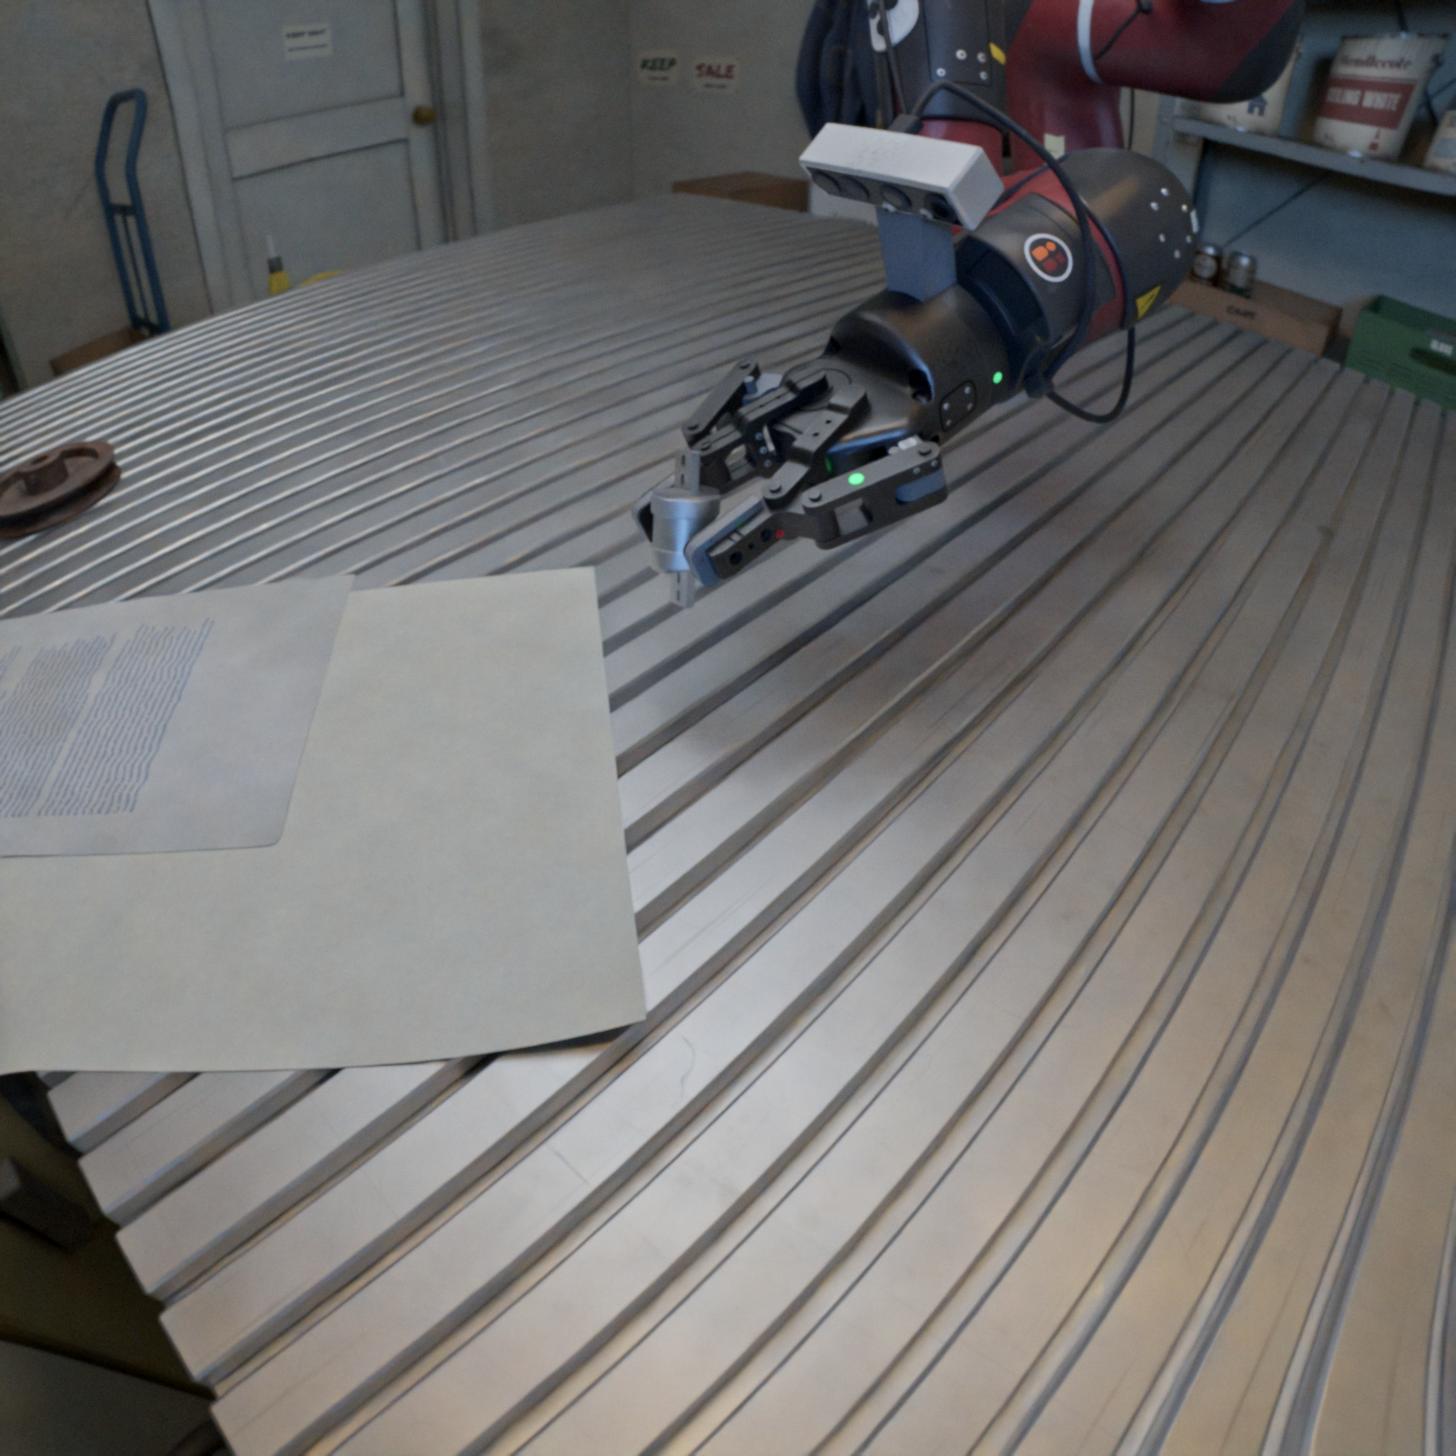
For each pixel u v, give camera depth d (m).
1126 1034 0.291
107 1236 0.680
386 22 2.175
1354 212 1.524
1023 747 0.403
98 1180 0.241
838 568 0.515
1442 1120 0.250
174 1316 0.212
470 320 0.889
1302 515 0.587
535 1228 0.245
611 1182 0.259
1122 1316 0.217
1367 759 0.393
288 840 0.360
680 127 2.694
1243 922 0.324
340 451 0.653
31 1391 0.415
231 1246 0.239
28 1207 0.522
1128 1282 0.225
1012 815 0.372
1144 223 0.381
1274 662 0.454
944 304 0.370
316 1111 0.271
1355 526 0.580
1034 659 0.458
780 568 0.515
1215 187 1.717
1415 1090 0.260
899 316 0.369
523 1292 0.240
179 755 0.397
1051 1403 0.200
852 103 2.117
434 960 0.318
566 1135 0.269
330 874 0.347
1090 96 0.793
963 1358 0.212
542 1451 0.194
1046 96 0.804
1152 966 0.312
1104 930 0.340
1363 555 0.571
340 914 0.332
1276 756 0.396
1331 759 0.393
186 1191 0.243
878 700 0.428
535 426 0.670
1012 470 0.617
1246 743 0.403
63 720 0.415
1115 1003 0.301
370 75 2.242
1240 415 0.730
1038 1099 0.275
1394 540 0.568
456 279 1.027
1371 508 0.605
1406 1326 0.204
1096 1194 0.248
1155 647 0.461
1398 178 1.181
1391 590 0.514
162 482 0.627
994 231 0.350
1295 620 0.485
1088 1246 0.235
